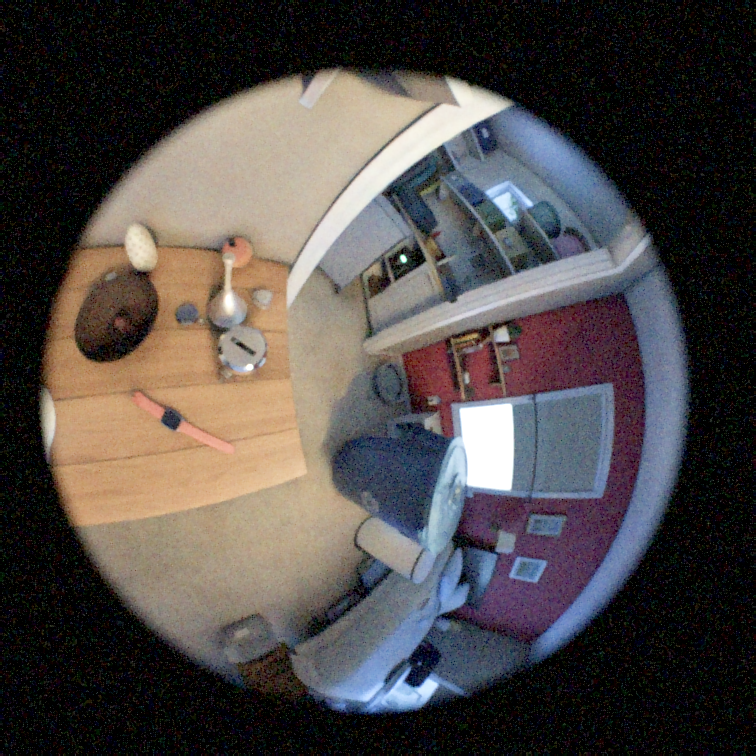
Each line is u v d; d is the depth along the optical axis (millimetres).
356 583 1022
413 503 590
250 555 593
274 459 299
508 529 987
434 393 1665
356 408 1427
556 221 355
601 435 483
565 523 570
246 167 90
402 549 871
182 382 194
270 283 335
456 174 703
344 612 672
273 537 736
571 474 648
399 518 638
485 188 726
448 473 656
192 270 195
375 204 686
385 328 1472
